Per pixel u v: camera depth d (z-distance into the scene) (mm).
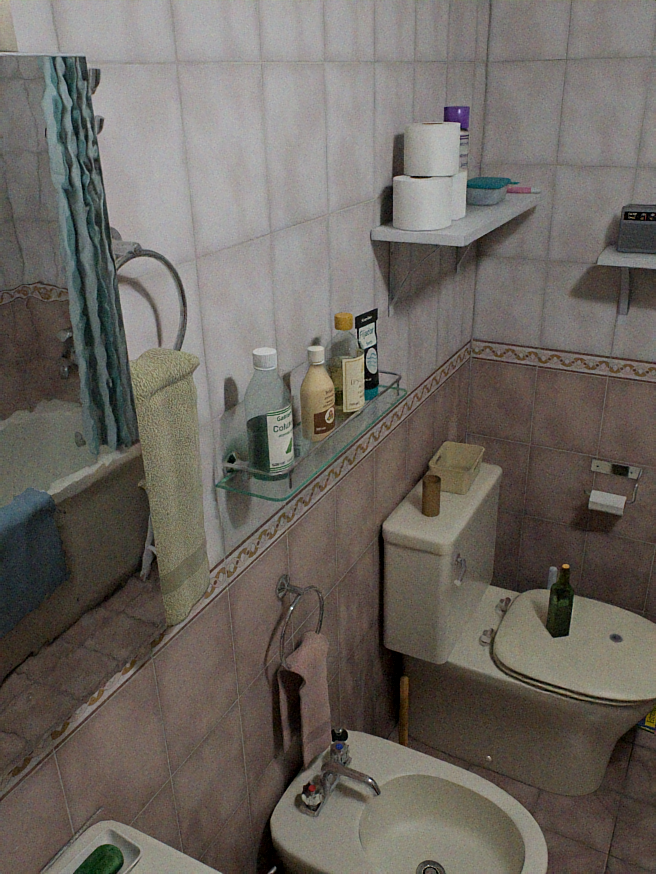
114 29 888
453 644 2032
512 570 2591
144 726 1189
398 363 1849
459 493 2020
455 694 2091
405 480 2041
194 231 1081
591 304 2132
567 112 1975
